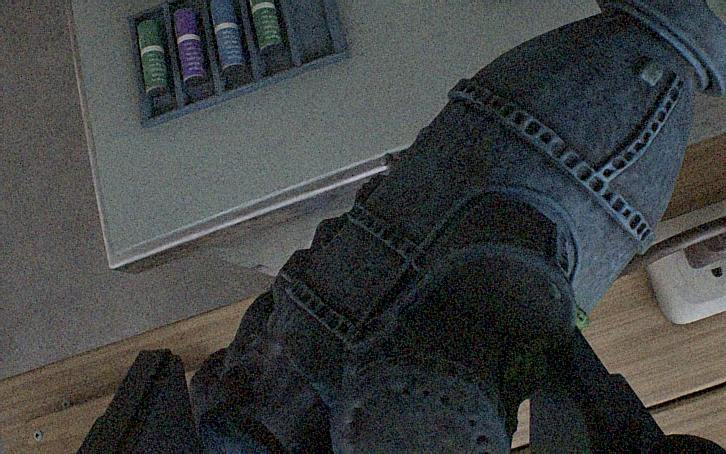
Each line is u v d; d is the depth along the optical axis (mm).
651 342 370
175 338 443
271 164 427
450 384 104
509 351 123
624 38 148
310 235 575
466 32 411
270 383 178
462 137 150
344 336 142
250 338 187
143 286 1294
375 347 112
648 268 365
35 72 1464
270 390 179
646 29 150
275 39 424
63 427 428
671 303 345
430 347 113
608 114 141
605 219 143
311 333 146
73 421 427
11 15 1518
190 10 447
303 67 424
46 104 1438
